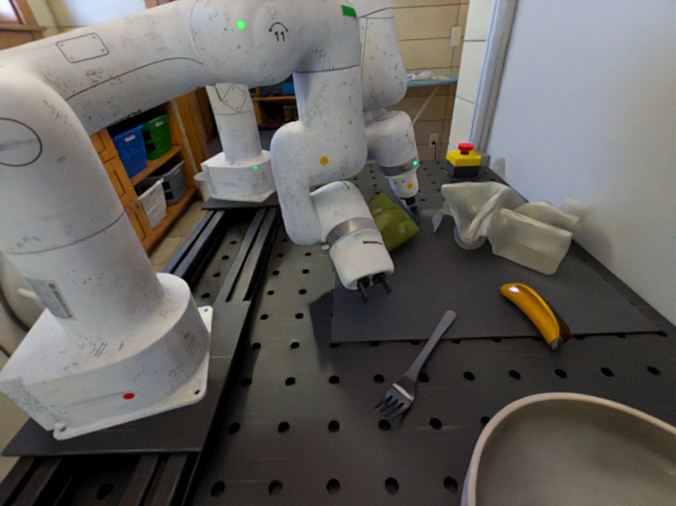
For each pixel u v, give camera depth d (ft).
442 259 1.742
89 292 0.769
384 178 2.815
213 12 0.831
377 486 0.888
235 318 1.256
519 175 2.406
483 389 1.112
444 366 1.197
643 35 1.383
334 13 0.959
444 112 8.077
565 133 1.892
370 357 1.247
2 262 2.834
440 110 8.046
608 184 1.599
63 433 0.891
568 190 1.886
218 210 2.187
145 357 0.860
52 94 0.660
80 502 0.891
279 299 1.555
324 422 1.044
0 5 5.760
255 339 1.351
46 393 0.801
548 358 1.204
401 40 7.169
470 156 2.674
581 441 0.933
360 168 1.328
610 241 1.601
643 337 1.262
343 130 1.171
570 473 0.873
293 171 1.203
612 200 1.579
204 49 0.921
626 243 1.510
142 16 0.990
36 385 0.780
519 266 1.657
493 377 1.149
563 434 0.948
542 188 2.133
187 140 8.219
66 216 0.679
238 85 1.884
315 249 1.912
